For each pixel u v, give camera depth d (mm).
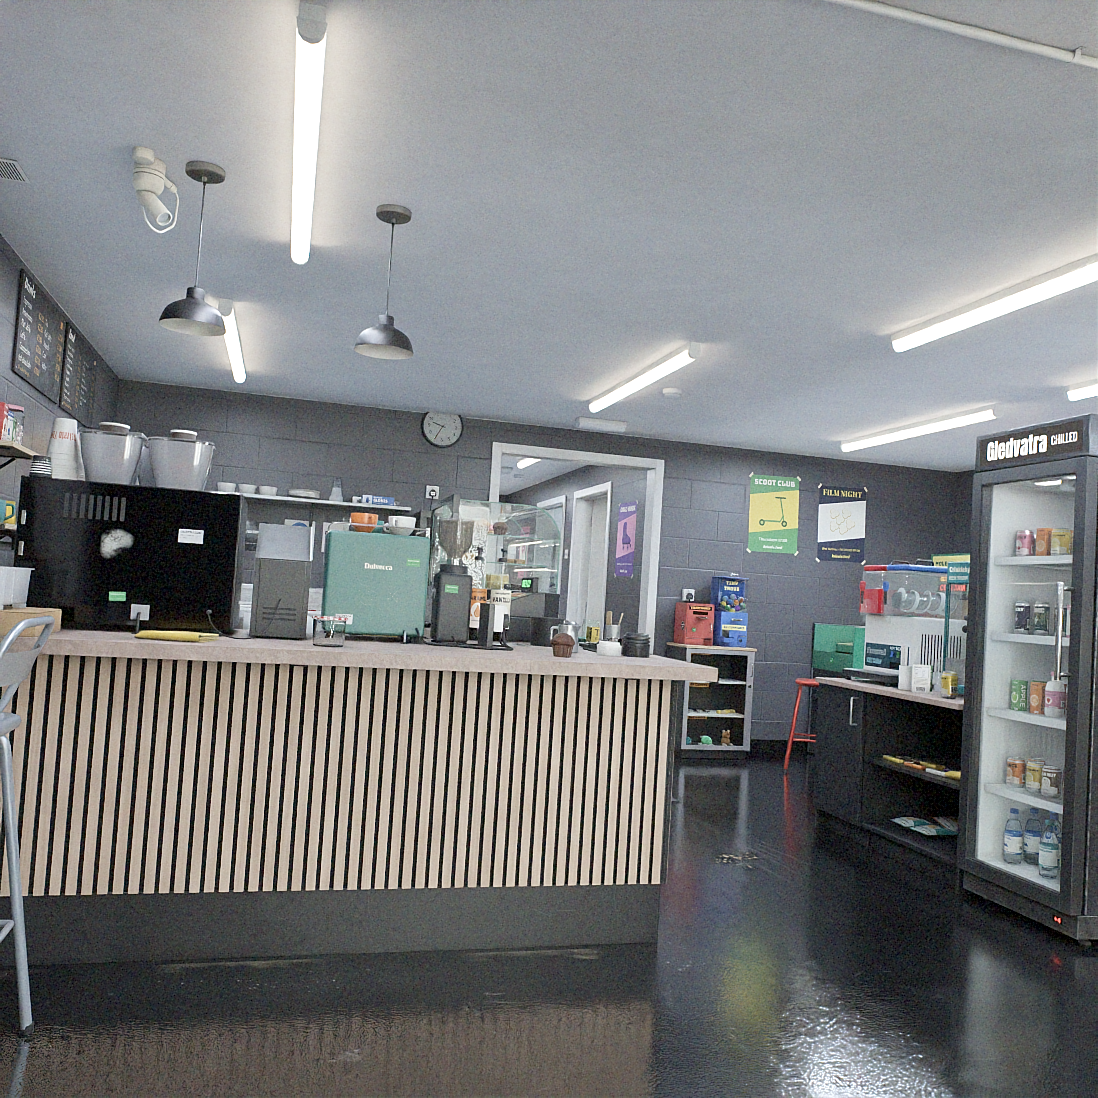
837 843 4601
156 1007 2421
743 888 3767
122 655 2502
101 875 2670
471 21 2089
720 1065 2304
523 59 2225
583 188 2907
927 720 4653
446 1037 2358
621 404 6088
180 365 5764
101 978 2570
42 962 2634
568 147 2647
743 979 2846
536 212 3112
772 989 2785
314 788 2829
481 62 2249
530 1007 2560
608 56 2191
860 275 3501
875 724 4577
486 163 2779
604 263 3546
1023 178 2659
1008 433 3762
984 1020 2662
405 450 6755
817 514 7608
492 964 2838
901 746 4611
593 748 3060
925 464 7690
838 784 4717
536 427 7014
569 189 2920
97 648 2487
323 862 2830
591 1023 2487
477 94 2395
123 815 2690
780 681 7481
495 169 2814
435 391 6051
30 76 2447
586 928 3048
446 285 3921
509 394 5999
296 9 2086
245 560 6449
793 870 4074
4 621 2445
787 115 2401
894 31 2029
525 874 2990
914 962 3076
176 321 2968
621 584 7802
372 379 5815
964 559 7446
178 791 2741
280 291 4147
